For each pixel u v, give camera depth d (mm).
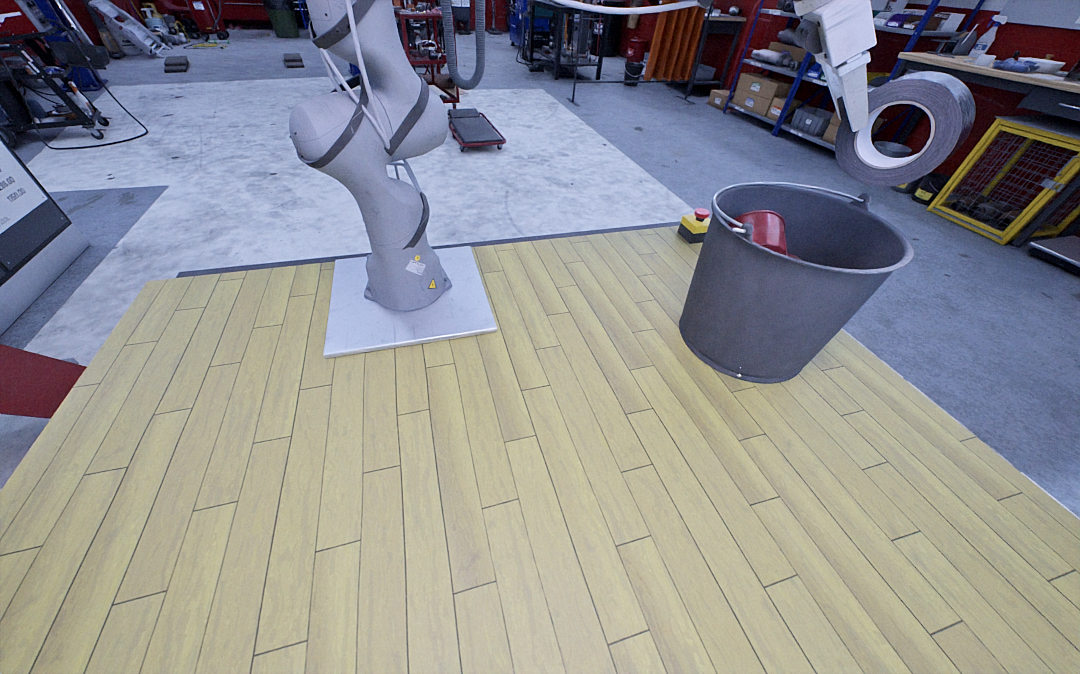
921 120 3525
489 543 513
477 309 838
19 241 1822
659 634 451
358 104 570
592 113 4728
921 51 3451
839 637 457
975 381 1760
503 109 4674
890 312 2105
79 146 3248
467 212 2715
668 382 730
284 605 454
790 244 796
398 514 534
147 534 502
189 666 412
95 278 2001
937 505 580
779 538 535
